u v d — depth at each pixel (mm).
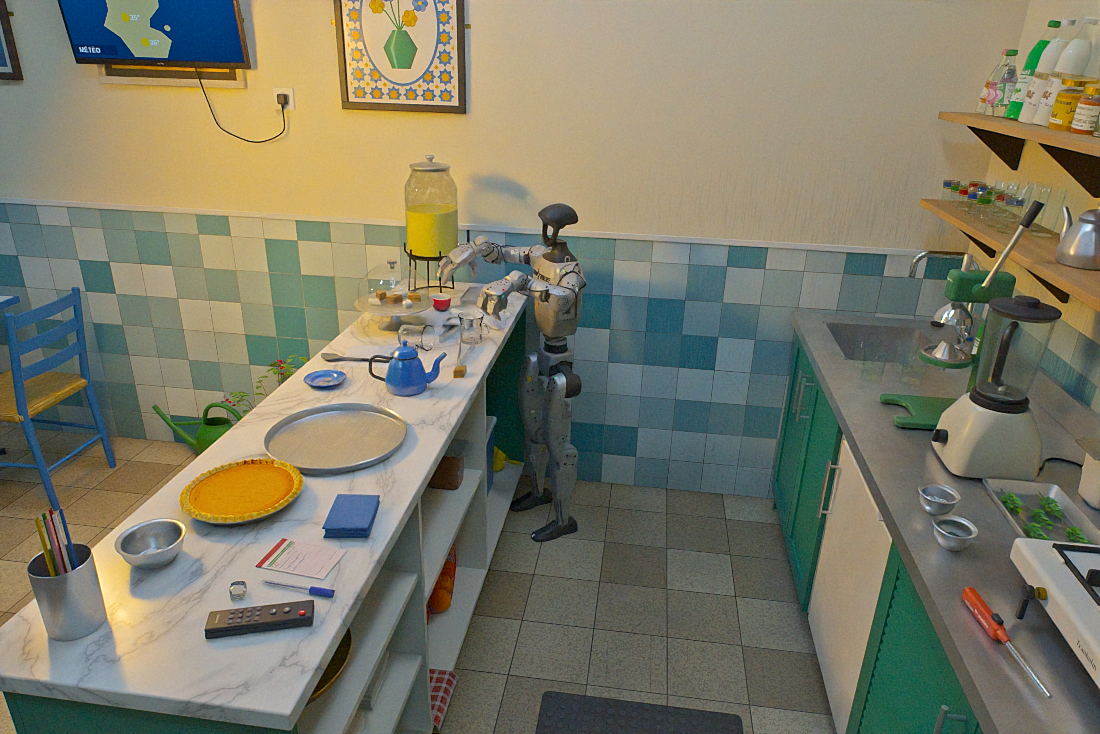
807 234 2902
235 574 1381
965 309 1978
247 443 1832
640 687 2341
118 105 3068
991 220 2370
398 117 2938
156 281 3355
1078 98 1931
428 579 1994
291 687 1143
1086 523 1611
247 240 3221
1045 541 1430
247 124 3028
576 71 2787
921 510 1679
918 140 2723
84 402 3662
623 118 2828
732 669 2420
